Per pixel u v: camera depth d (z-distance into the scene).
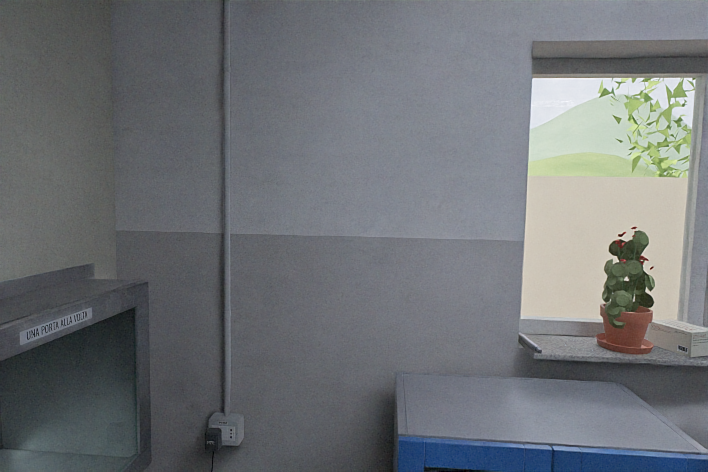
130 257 1.426
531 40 1.275
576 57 1.407
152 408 1.460
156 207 1.406
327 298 1.382
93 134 1.303
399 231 1.348
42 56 1.107
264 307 1.402
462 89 1.301
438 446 0.937
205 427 1.449
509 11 1.274
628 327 1.253
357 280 1.370
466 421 1.022
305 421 1.419
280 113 1.351
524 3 1.268
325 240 1.369
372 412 1.398
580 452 0.913
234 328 1.415
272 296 1.397
